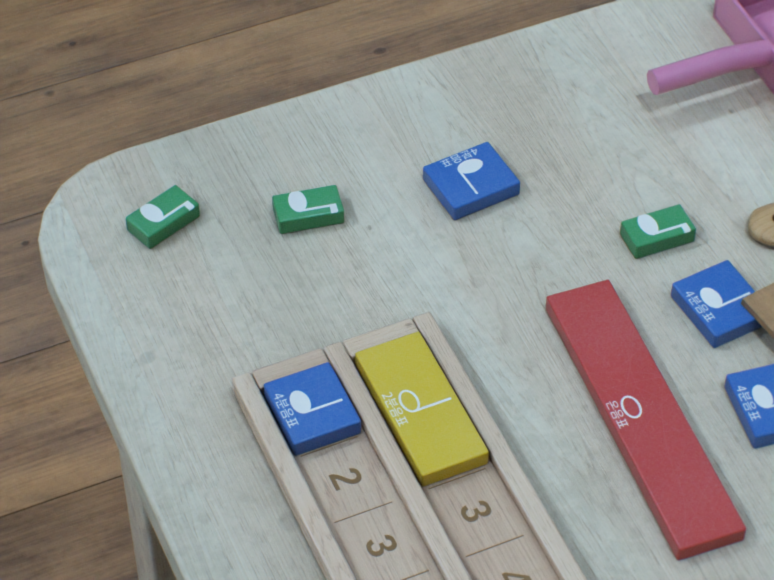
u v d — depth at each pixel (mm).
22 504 1710
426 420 1039
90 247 1131
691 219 1144
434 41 2051
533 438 1052
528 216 1145
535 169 1167
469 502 1021
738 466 1041
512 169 1167
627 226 1127
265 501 1028
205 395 1068
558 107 1197
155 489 1032
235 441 1051
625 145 1179
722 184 1160
